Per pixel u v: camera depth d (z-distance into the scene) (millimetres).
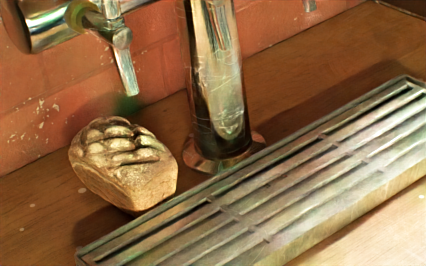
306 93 1487
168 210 1232
